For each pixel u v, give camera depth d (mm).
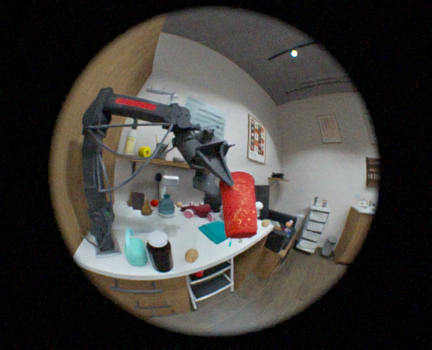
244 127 1069
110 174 364
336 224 573
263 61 784
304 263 539
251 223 113
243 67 1045
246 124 1092
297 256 740
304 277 314
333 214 694
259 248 470
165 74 514
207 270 462
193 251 210
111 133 301
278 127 1779
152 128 553
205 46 653
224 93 884
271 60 700
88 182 94
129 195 445
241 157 1048
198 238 335
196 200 774
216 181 876
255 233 111
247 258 516
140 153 452
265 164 1378
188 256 191
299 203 1360
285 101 1579
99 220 99
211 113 798
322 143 1011
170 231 342
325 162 983
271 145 1507
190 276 383
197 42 567
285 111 1679
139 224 308
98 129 102
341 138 635
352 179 454
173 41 396
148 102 167
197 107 718
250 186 164
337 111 567
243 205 132
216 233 373
